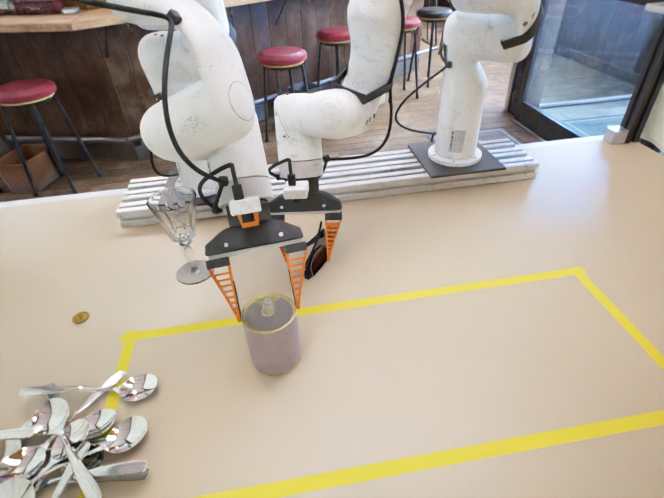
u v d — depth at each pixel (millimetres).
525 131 2991
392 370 591
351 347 626
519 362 592
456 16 827
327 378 585
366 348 623
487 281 727
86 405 551
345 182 957
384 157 1039
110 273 788
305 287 735
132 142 2801
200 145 484
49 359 632
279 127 676
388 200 954
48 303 730
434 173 950
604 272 733
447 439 509
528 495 456
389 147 2873
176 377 596
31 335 672
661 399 538
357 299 706
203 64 434
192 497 468
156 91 792
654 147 2131
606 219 859
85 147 2578
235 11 2863
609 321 645
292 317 559
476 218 882
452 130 938
